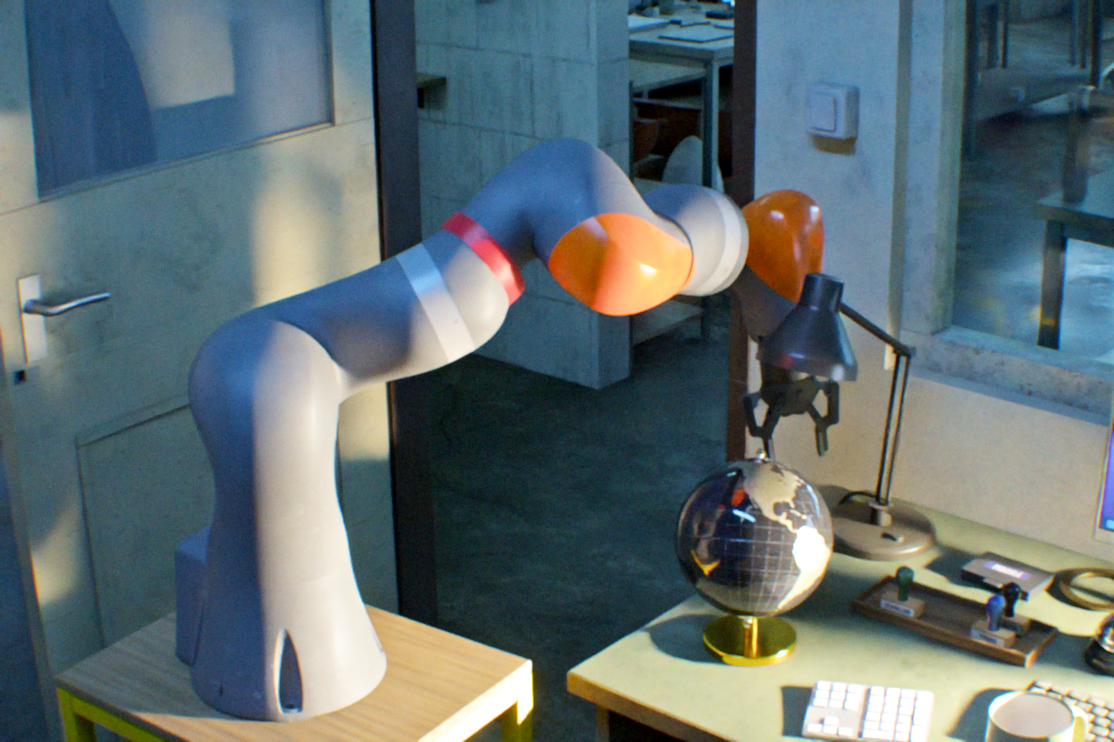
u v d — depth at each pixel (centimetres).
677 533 207.8
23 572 271.6
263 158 291.5
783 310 220.6
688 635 217.1
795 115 250.4
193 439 292.2
